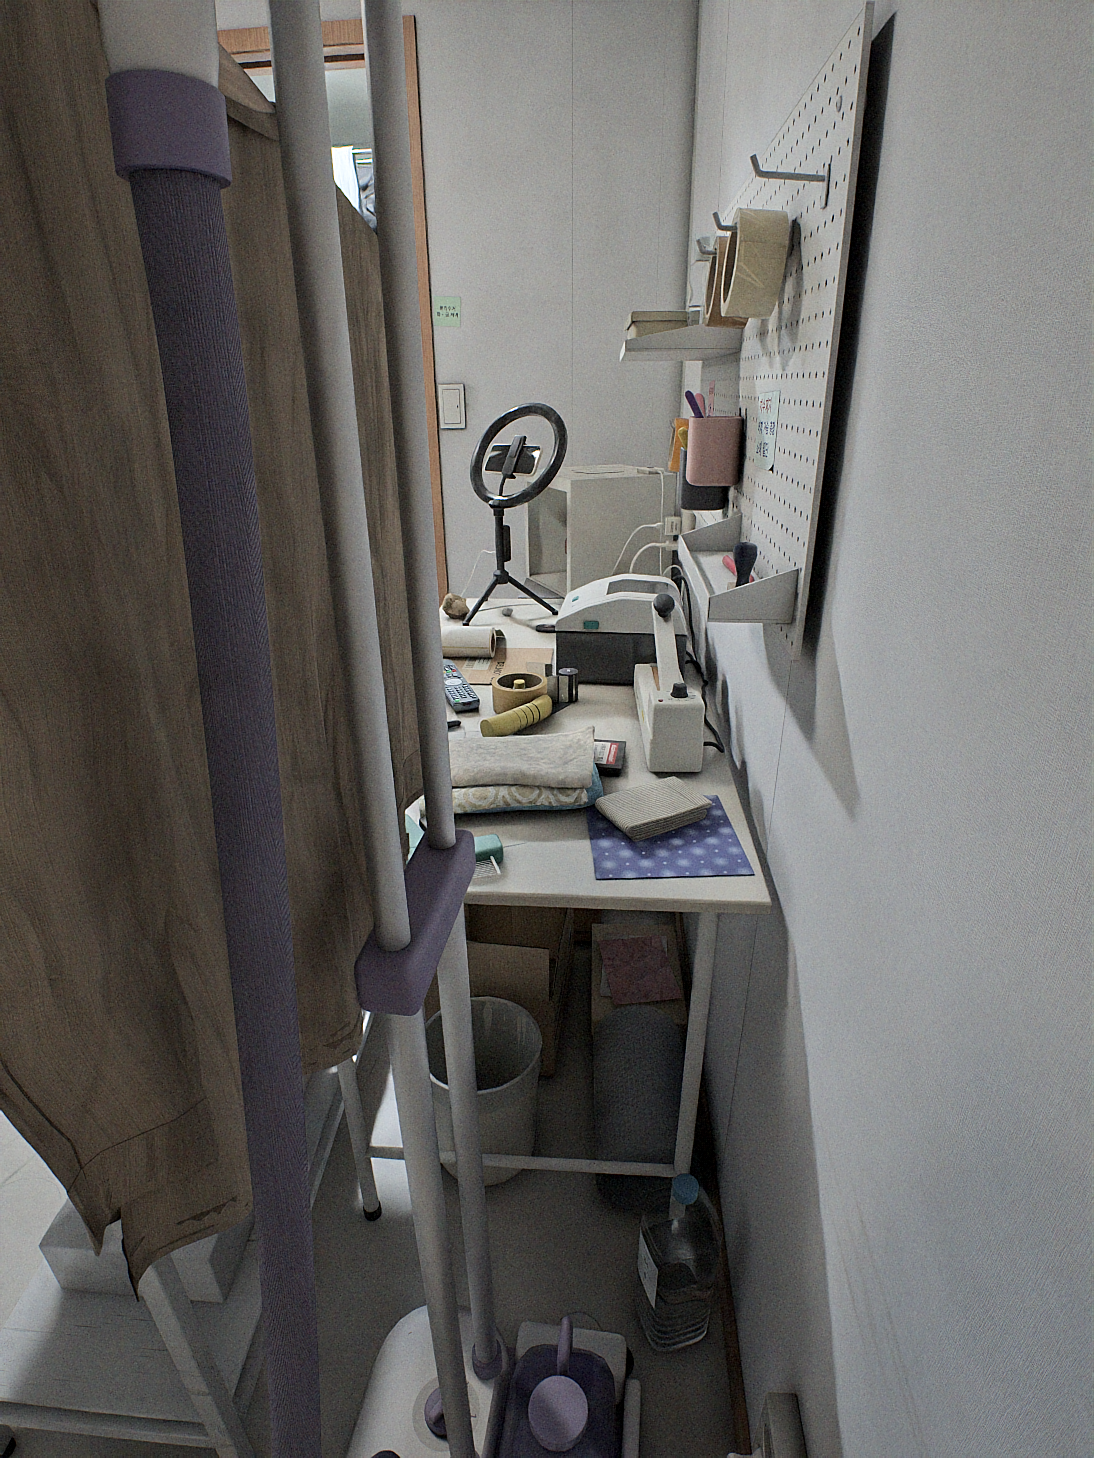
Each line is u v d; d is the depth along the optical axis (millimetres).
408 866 531
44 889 265
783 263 735
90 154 264
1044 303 349
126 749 302
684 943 1755
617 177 1932
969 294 425
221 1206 398
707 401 1417
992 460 400
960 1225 410
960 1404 395
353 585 359
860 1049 584
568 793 976
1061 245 334
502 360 2137
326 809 497
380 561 585
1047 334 347
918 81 490
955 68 435
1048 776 345
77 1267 960
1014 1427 342
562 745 1060
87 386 273
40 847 262
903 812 515
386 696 615
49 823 265
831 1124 648
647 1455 937
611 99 1862
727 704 1258
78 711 277
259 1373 1024
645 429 2184
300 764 471
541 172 1940
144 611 323
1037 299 355
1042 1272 330
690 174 1917
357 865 602
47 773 263
